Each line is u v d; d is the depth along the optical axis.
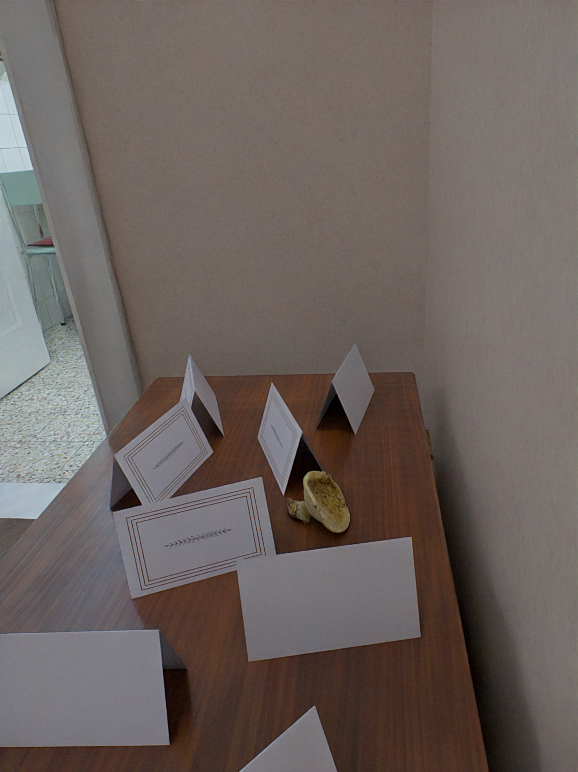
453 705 0.336
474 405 0.515
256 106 0.867
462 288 0.571
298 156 0.892
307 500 0.481
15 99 0.901
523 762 0.363
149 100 0.884
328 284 0.981
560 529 0.281
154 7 0.824
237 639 0.395
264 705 0.347
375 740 0.321
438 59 0.728
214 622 0.410
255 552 0.461
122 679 0.326
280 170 0.905
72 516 0.546
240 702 0.350
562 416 0.275
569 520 0.267
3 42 0.863
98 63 0.869
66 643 0.326
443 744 0.316
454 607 0.405
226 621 0.410
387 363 1.035
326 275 0.975
